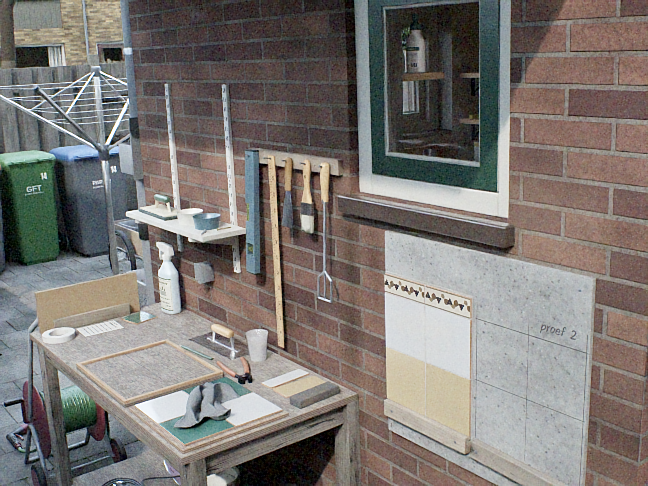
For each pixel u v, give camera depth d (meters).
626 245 1.518
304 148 2.311
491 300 1.809
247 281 2.710
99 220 7.485
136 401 2.279
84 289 2.974
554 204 1.637
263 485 2.879
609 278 1.561
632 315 1.533
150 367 2.521
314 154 2.277
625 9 1.432
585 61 1.519
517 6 1.623
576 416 1.669
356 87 2.125
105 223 7.528
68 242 8.197
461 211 1.882
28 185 7.168
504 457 1.835
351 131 2.139
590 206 1.568
